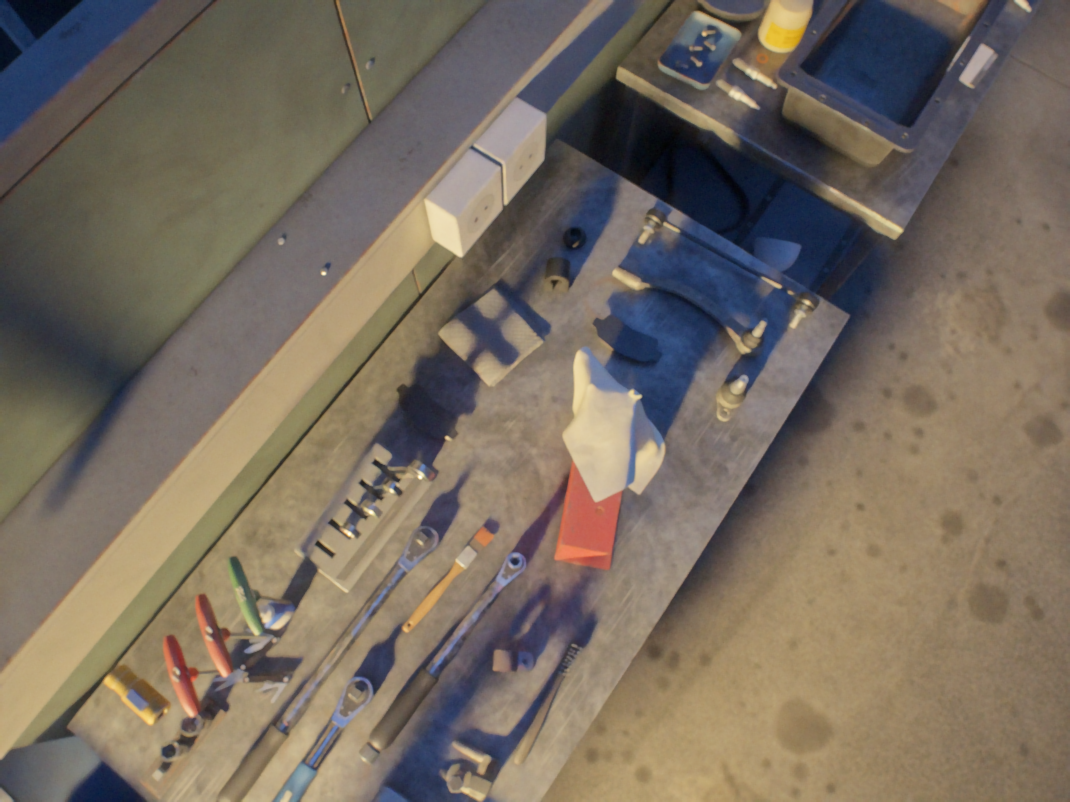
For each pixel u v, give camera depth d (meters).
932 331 2.063
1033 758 1.720
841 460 1.947
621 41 1.317
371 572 1.051
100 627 0.738
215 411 0.706
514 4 0.862
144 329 0.692
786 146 1.278
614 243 1.216
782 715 1.752
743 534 1.886
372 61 0.749
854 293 2.099
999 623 1.818
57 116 0.490
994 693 1.766
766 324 1.172
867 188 1.252
